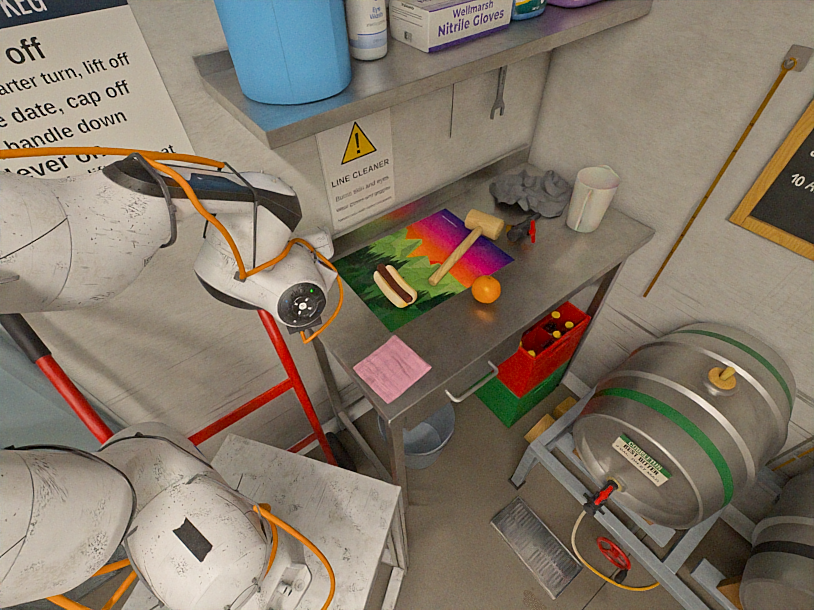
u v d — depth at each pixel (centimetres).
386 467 168.0
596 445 113.6
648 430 93.1
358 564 72.2
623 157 121.2
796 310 104.6
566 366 176.0
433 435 175.8
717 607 135.8
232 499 45.6
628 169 121.7
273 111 62.3
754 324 114.4
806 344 106.5
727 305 117.8
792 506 93.7
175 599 39.0
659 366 104.5
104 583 144.7
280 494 80.1
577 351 167.6
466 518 155.0
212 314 105.3
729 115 96.2
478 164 134.2
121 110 68.3
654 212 121.7
